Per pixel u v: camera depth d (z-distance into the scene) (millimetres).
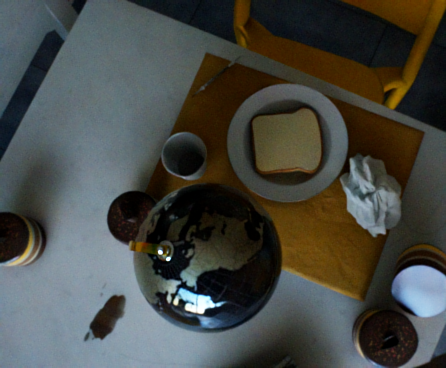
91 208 898
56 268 885
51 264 887
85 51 951
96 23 959
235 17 1231
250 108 887
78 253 886
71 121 929
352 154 875
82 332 862
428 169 860
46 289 880
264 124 874
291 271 850
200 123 907
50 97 941
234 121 884
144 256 651
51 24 1081
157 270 633
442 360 339
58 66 950
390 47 1682
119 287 870
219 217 634
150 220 668
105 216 894
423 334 815
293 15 1730
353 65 1215
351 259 845
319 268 847
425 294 746
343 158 857
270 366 820
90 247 886
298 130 867
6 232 825
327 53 1226
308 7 1731
